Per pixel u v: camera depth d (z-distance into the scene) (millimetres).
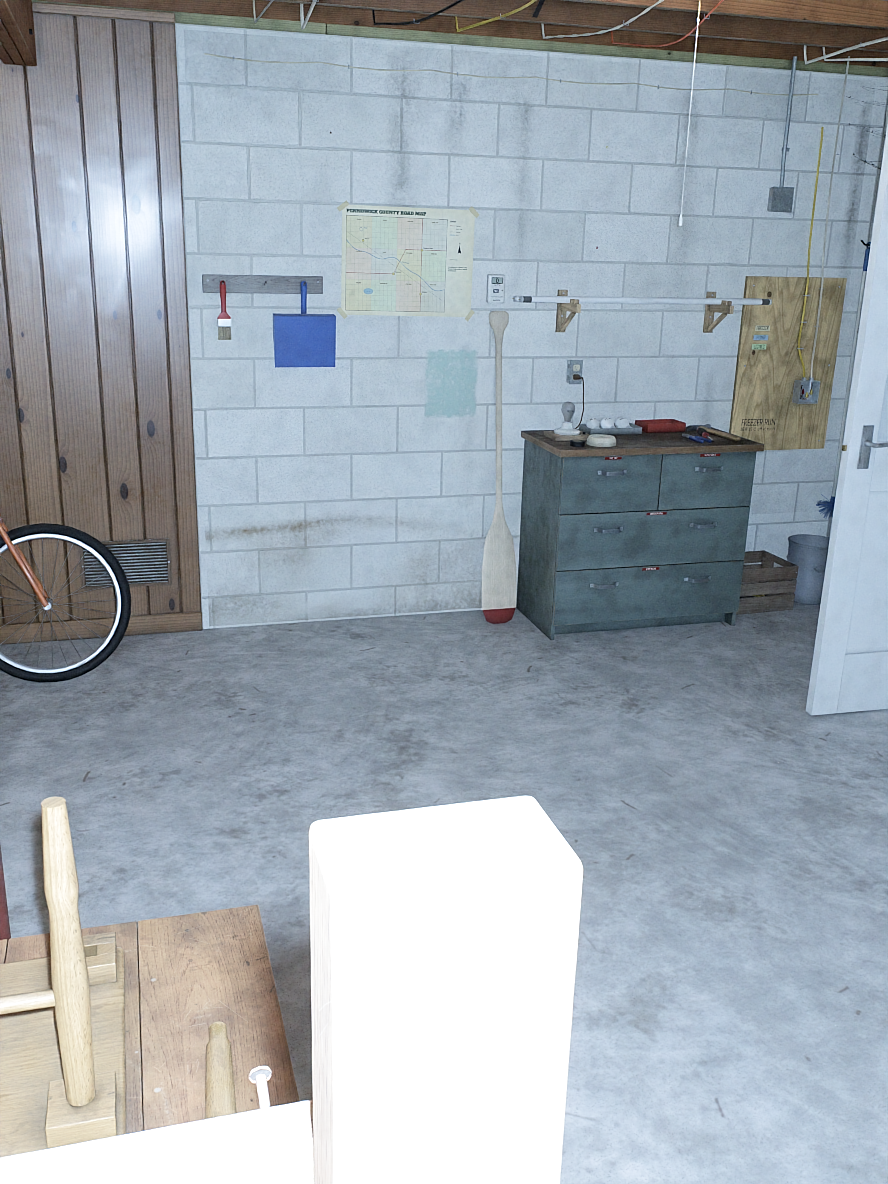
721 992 2518
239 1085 1456
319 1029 290
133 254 4193
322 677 4253
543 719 3931
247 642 4597
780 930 2752
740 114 4695
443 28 4403
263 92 4158
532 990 278
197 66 4069
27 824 3150
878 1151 2085
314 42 4153
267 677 4240
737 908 2839
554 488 4562
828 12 3882
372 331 4546
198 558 4627
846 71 4759
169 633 4677
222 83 4109
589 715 3974
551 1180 300
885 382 3655
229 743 3683
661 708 4050
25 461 4314
